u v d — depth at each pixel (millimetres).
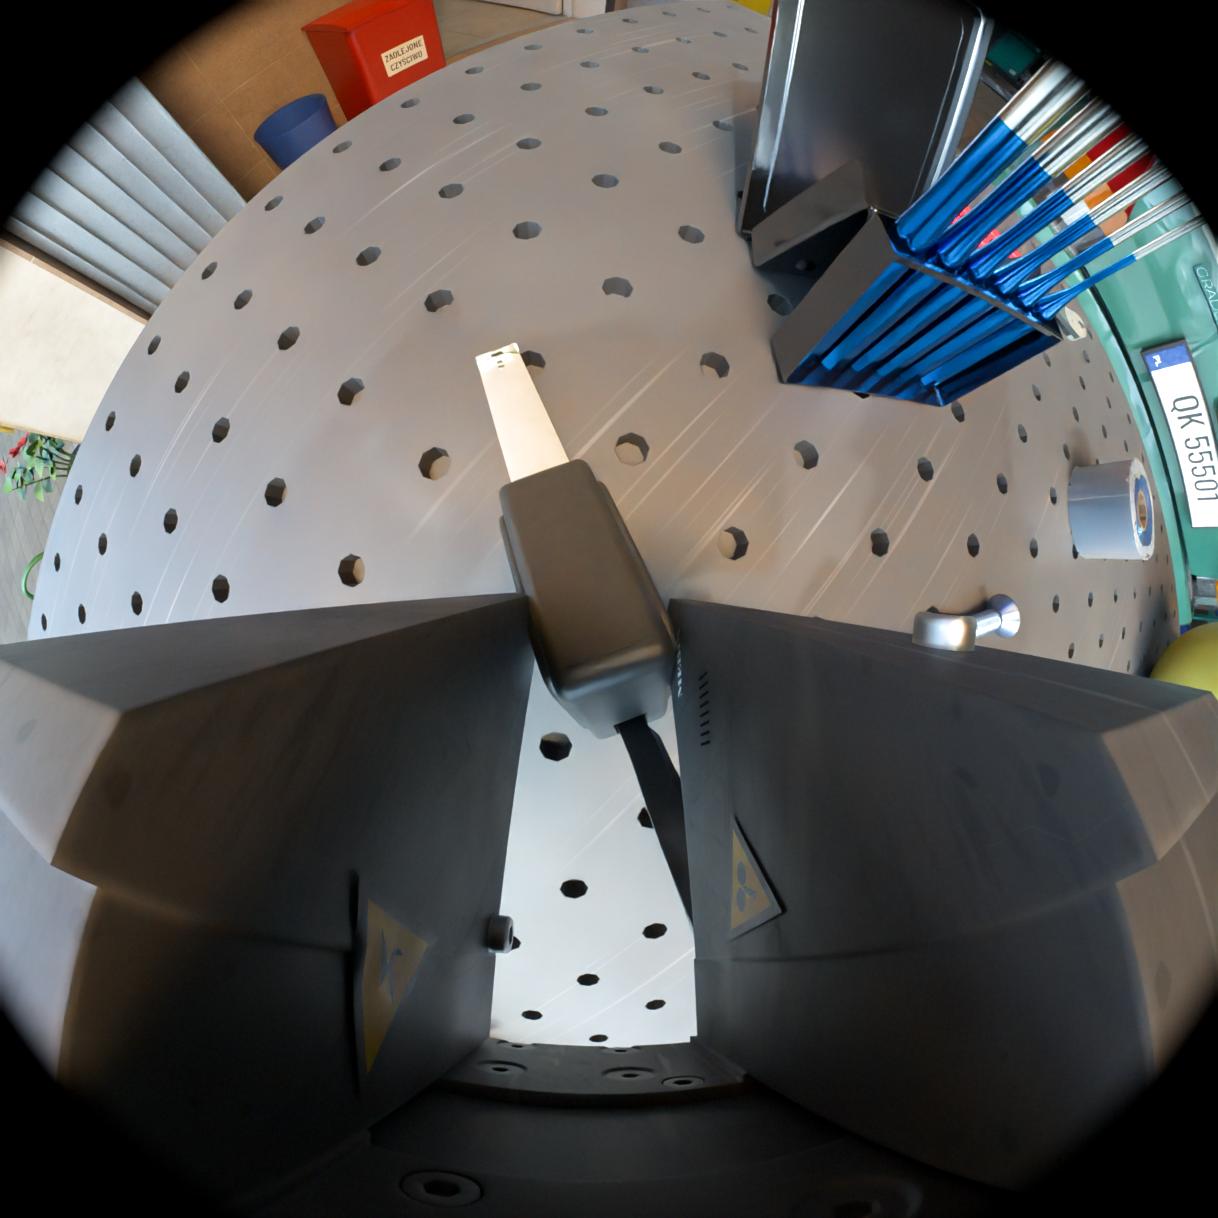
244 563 130
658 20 99
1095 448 166
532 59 103
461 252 124
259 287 114
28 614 715
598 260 130
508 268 127
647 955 167
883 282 80
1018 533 162
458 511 137
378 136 106
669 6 94
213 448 122
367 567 136
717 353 139
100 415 107
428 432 133
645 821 162
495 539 139
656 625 75
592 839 155
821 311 102
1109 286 273
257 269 112
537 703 147
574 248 128
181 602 128
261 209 104
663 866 160
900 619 158
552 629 76
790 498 147
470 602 55
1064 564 170
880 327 104
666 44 106
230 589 130
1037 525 163
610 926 162
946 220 50
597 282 131
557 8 562
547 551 83
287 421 126
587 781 152
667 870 161
